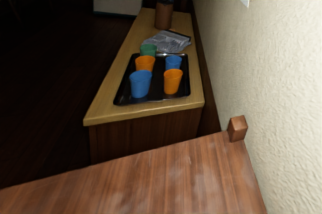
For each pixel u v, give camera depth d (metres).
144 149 0.738
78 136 1.183
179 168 0.301
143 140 0.715
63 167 1.025
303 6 0.277
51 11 2.255
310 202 0.225
